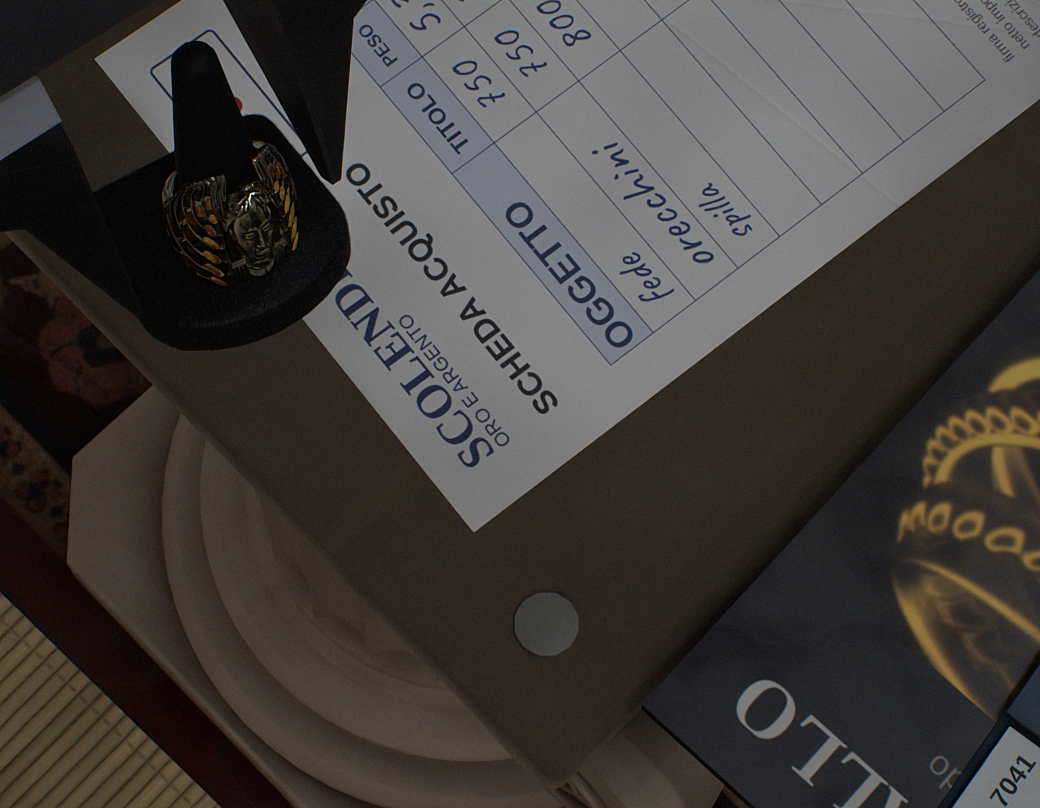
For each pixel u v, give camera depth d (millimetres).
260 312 625
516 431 916
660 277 933
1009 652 892
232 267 623
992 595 897
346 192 938
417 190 939
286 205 621
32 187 584
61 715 883
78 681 886
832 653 891
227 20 955
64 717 883
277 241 625
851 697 887
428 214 937
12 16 478
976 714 886
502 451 913
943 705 887
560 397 920
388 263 931
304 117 627
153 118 942
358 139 944
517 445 914
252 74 949
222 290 628
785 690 887
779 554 900
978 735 884
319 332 922
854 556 900
